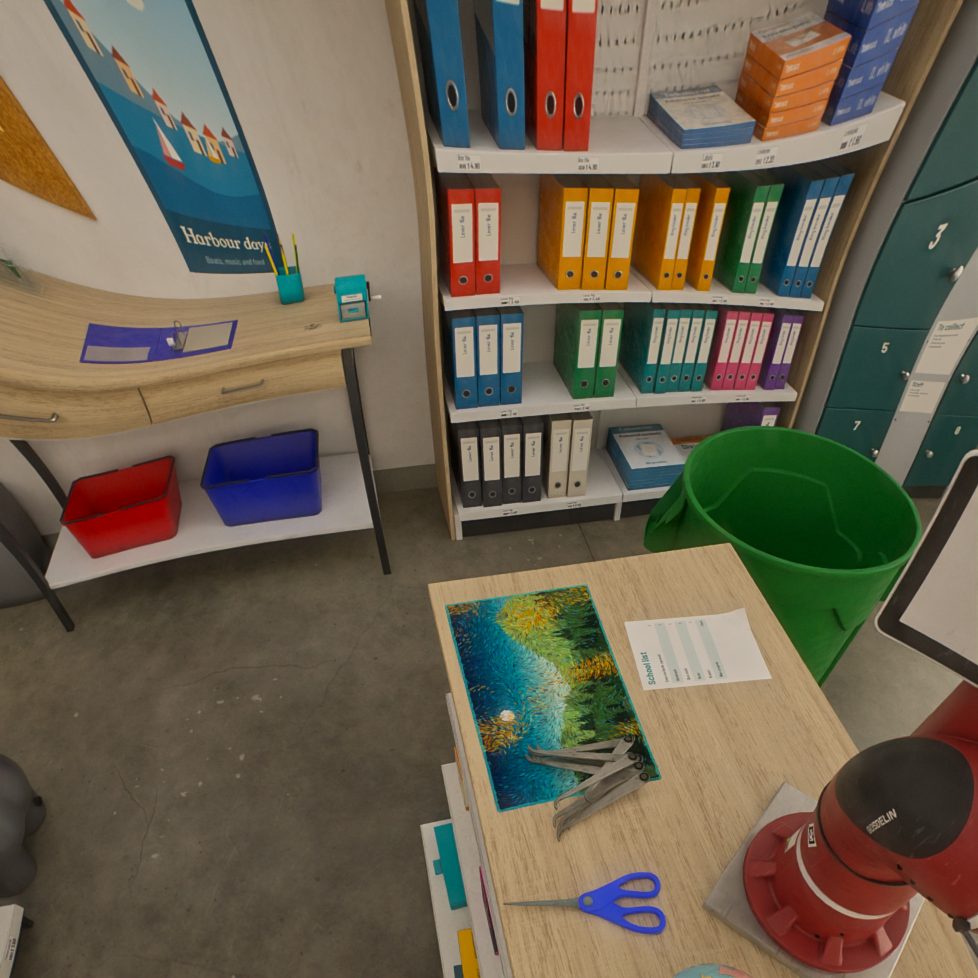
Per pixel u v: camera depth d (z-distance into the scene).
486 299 1.858
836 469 1.780
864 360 2.220
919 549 0.422
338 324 1.760
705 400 2.348
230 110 1.674
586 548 2.615
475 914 1.303
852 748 0.940
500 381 2.130
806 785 0.900
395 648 2.259
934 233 1.905
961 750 0.471
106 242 1.790
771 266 2.029
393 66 1.673
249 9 1.618
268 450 2.282
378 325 2.162
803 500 1.886
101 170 1.720
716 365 2.263
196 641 2.228
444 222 1.724
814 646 1.676
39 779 1.885
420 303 2.135
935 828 0.449
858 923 0.700
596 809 0.840
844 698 2.244
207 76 1.650
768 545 2.042
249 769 1.955
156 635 2.236
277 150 1.713
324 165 1.741
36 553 2.270
